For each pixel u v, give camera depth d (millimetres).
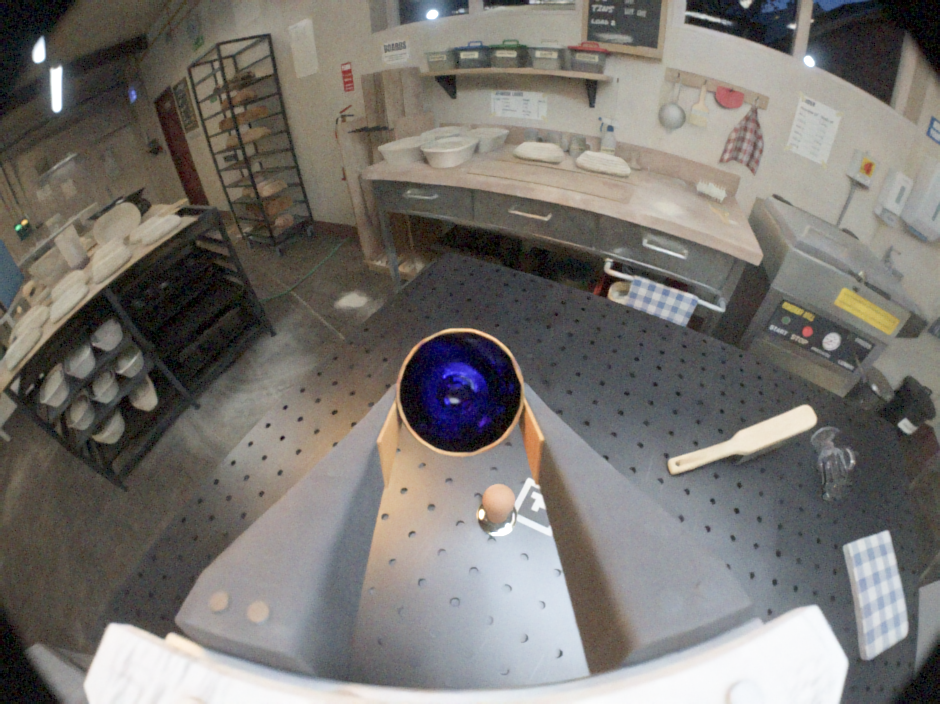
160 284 1321
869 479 392
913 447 1020
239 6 1323
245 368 1685
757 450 433
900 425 927
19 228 1784
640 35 894
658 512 65
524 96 1336
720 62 814
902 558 255
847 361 769
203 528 414
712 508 431
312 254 2557
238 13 1375
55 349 751
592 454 91
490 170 1154
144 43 1749
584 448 94
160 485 1155
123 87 2455
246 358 1741
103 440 1038
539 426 110
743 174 1081
